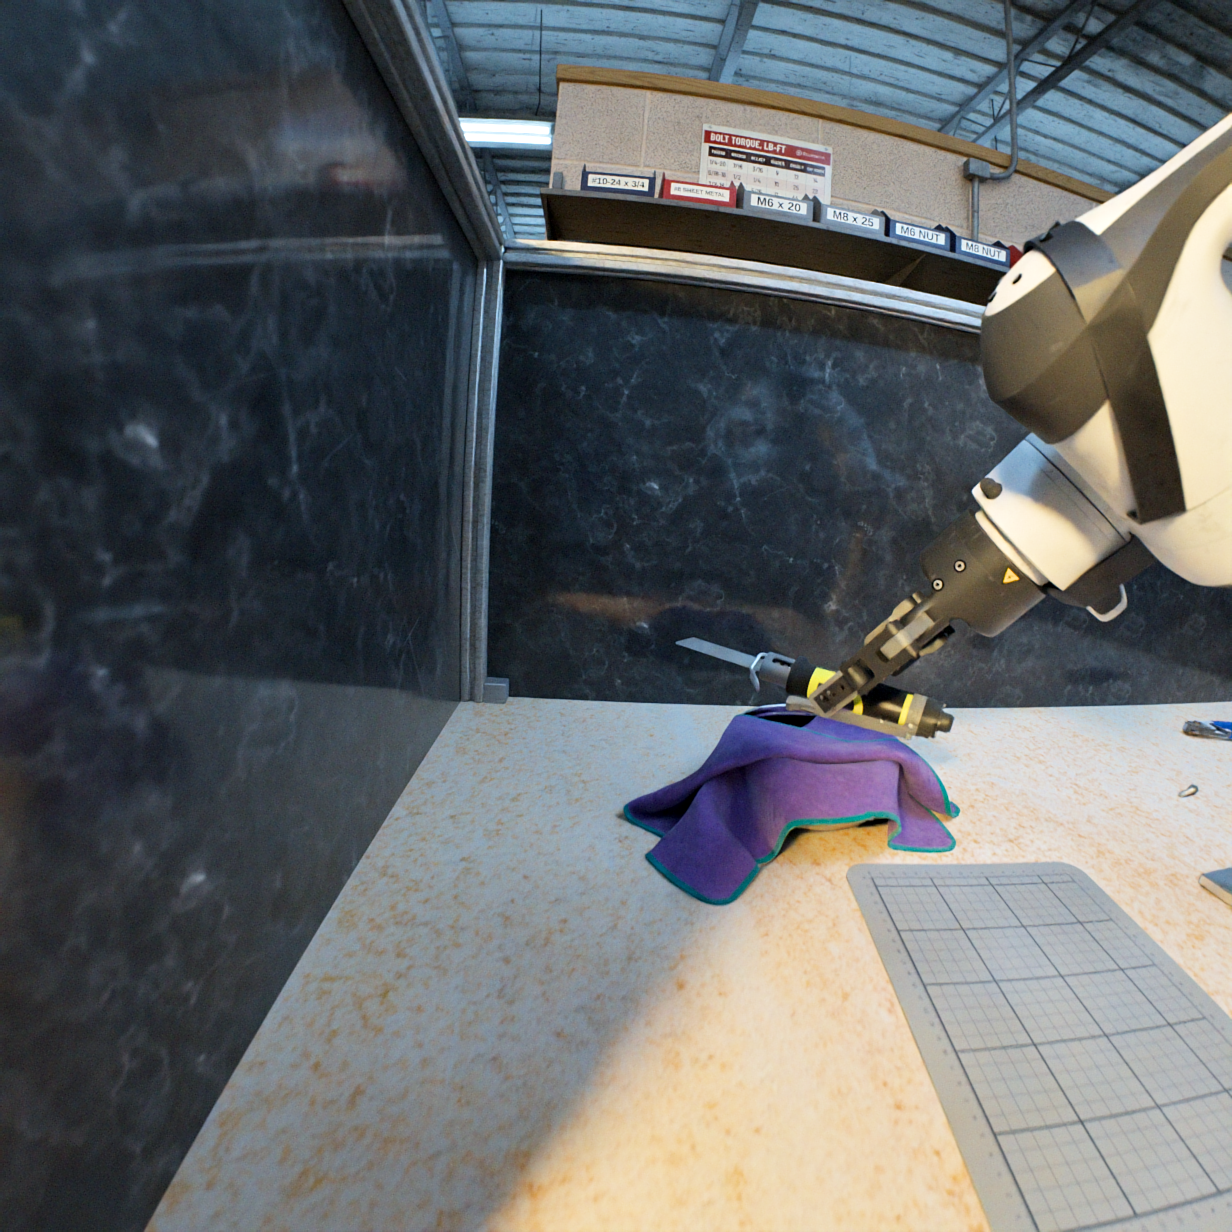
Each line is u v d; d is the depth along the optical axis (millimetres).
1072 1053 236
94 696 151
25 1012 109
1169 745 670
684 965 318
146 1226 130
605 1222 170
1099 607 317
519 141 2451
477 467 673
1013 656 804
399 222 374
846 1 2103
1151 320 156
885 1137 206
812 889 395
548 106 3170
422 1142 194
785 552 745
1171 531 196
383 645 432
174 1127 159
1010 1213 161
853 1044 260
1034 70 2267
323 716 328
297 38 202
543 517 712
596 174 896
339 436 328
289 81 207
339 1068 222
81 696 145
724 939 342
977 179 1128
